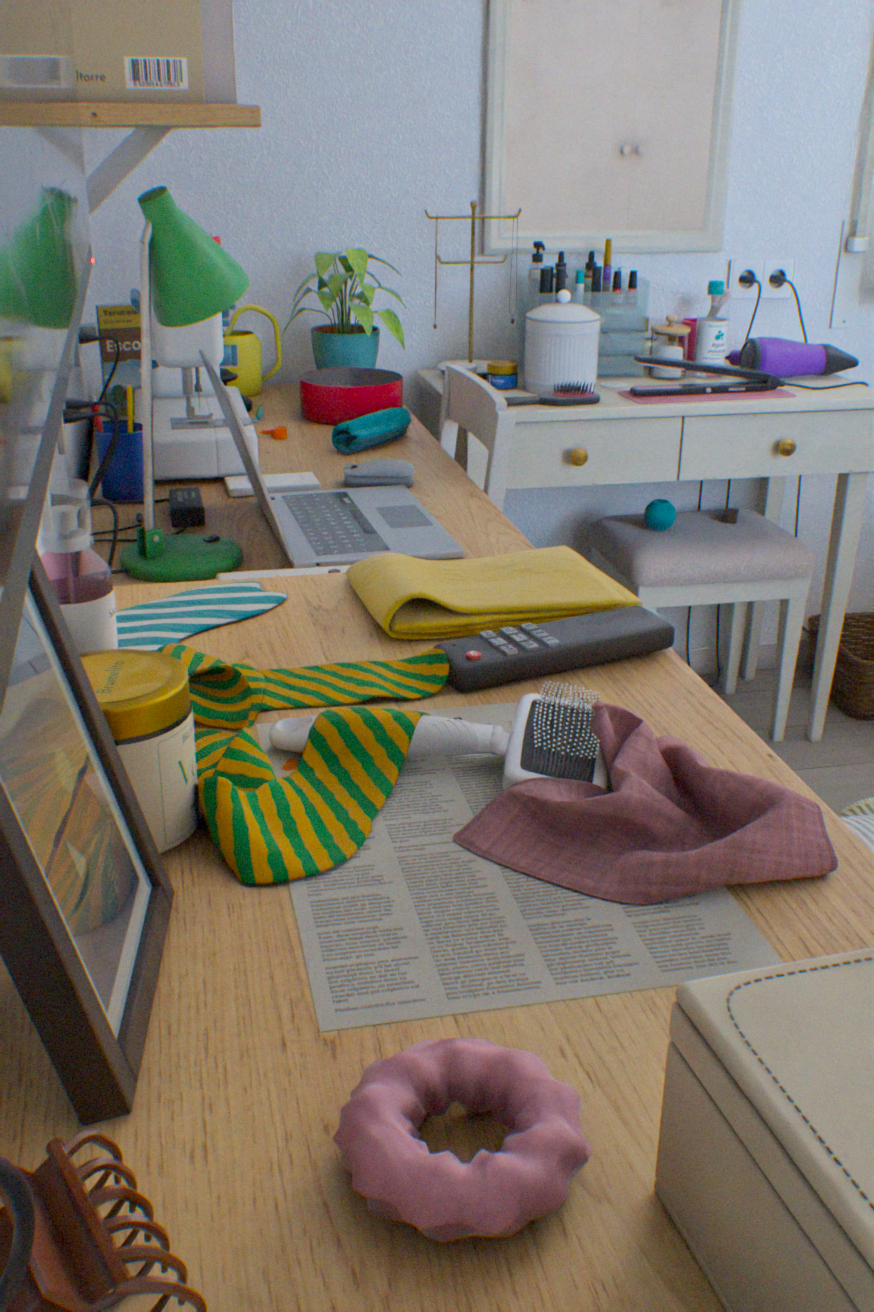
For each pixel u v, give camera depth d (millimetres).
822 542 3127
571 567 1035
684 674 887
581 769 715
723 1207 411
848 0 2656
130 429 1903
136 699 632
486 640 884
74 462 2027
